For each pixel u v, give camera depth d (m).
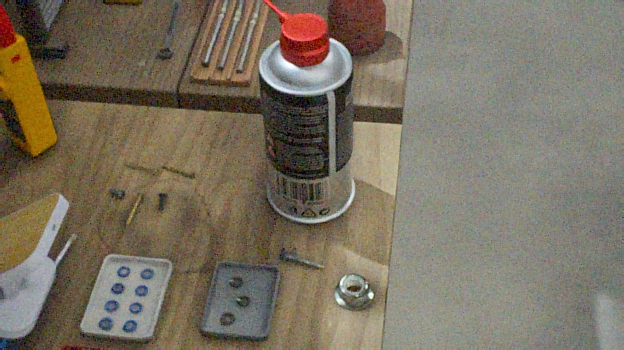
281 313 0.891
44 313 0.899
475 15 2.679
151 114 1.100
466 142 2.307
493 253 2.055
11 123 1.029
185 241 0.959
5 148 1.065
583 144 2.291
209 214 0.984
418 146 2.302
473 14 2.683
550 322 1.922
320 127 0.861
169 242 0.958
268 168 0.953
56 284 0.924
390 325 1.927
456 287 1.992
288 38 0.814
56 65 1.170
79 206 0.998
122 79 1.147
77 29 1.223
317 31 0.820
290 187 0.933
